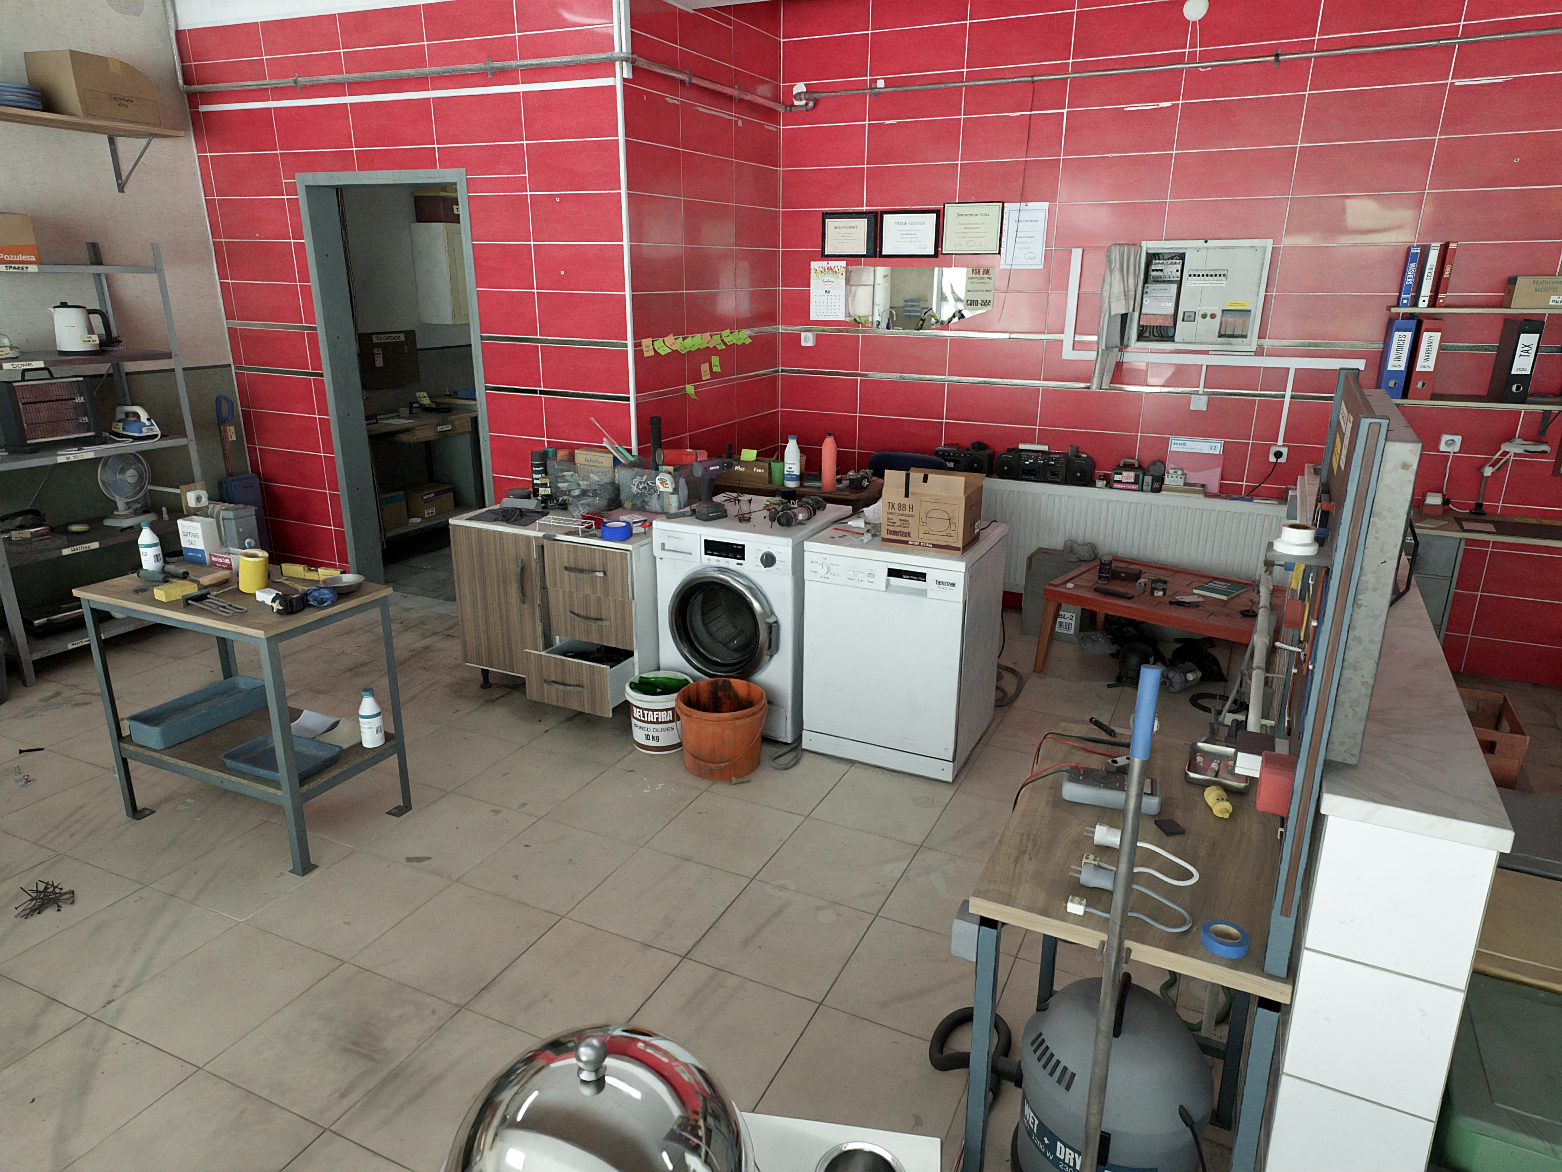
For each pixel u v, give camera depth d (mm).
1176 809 1830
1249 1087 1470
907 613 3518
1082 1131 1816
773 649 3754
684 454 4165
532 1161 1262
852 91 5125
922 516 3459
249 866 3133
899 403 5521
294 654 4809
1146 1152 1788
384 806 3472
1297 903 1368
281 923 2866
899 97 5094
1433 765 1364
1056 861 1665
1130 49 4607
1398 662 1716
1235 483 4896
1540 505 4406
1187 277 4661
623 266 4331
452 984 2623
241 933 2825
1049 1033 1910
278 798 3029
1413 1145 1371
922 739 3628
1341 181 4398
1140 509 4987
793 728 3898
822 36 5181
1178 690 4405
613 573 3846
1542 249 4176
